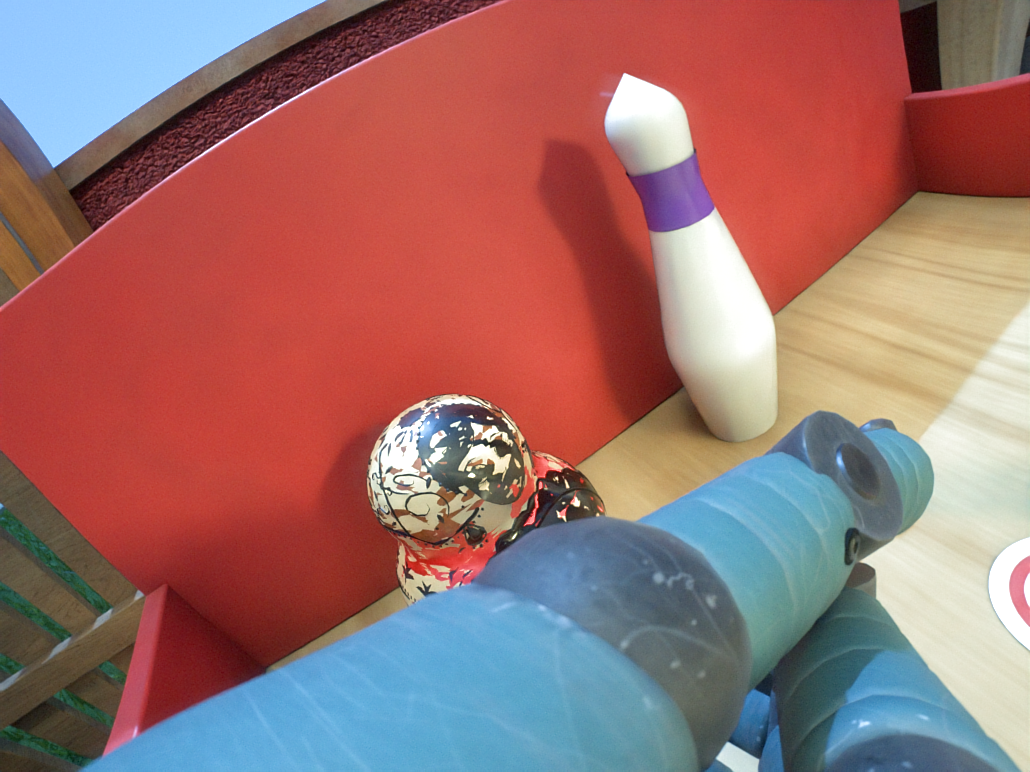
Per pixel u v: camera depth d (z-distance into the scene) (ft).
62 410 0.549
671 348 0.700
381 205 0.636
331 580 0.760
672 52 0.710
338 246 0.632
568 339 0.787
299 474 0.696
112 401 0.574
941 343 0.669
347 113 0.587
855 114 0.886
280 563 0.722
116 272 0.537
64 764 2.771
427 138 0.631
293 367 0.654
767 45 0.766
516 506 0.497
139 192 2.143
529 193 0.700
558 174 0.706
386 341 0.689
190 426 0.623
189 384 0.609
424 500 0.464
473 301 0.717
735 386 0.670
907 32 3.637
